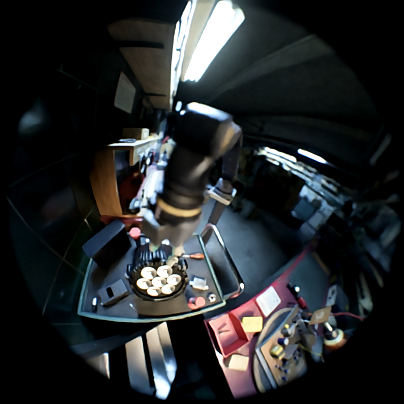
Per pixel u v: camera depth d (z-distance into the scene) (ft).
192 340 1.287
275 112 6.365
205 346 1.155
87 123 0.591
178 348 0.999
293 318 0.511
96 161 0.873
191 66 1.993
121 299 0.653
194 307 0.848
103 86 0.503
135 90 1.347
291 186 9.783
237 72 3.153
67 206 0.540
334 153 5.042
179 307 0.838
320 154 7.064
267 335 0.456
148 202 0.404
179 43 0.510
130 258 1.169
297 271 1.433
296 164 13.977
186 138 0.268
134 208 1.528
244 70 2.598
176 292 0.742
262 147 20.185
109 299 0.530
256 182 7.580
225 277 3.496
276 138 13.272
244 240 5.601
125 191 2.100
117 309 0.529
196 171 0.298
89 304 0.378
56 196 0.382
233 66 2.872
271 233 6.754
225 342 0.477
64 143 0.368
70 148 0.469
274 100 4.695
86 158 0.776
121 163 2.101
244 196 11.321
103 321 0.482
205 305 0.928
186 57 1.526
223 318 0.755
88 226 0.935
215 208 2.909
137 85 1.338
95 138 0.863
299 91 2.423
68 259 0.430
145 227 0.348
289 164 14.743
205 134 0.243
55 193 0.367
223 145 0.274
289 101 3.807
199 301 0.742
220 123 0.224
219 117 0.225
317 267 1.490
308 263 1.628
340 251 1.775
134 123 2.217
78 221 0.720
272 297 0.992
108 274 0.816
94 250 0.663
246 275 3.680
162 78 1.261
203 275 1.323
